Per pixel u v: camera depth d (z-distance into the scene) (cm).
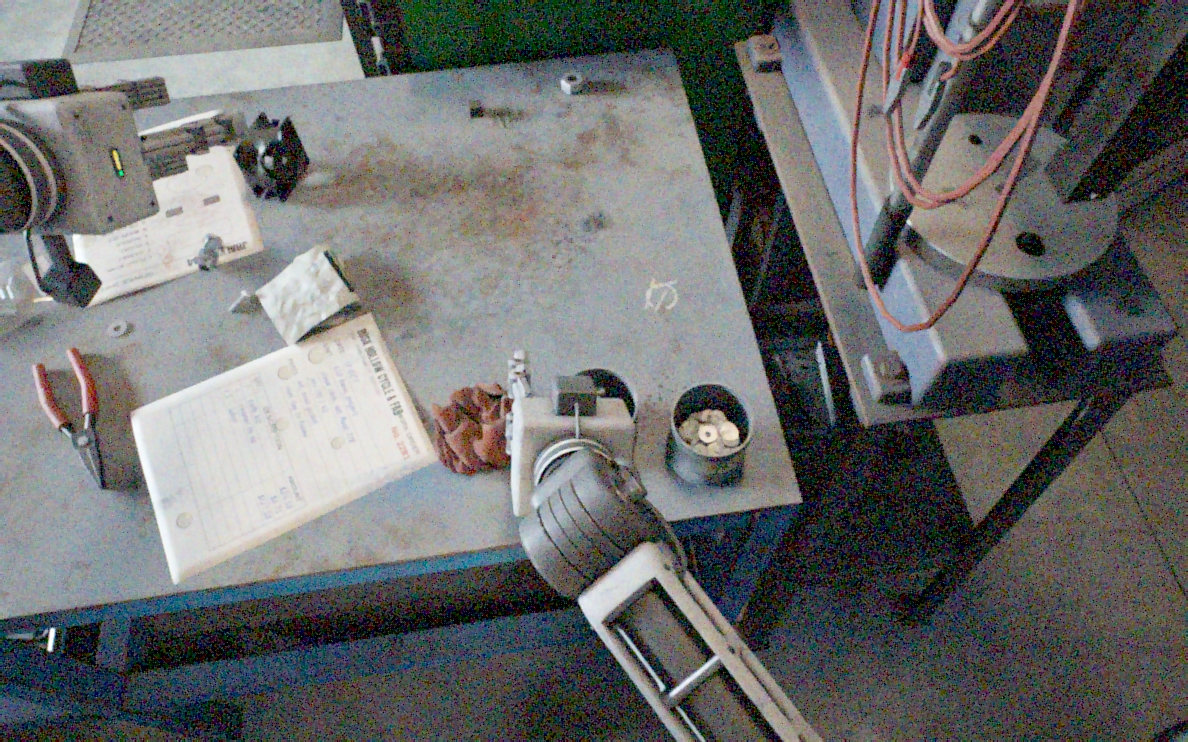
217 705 144.3
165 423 85.3
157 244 97.9
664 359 89.3
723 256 96.7
